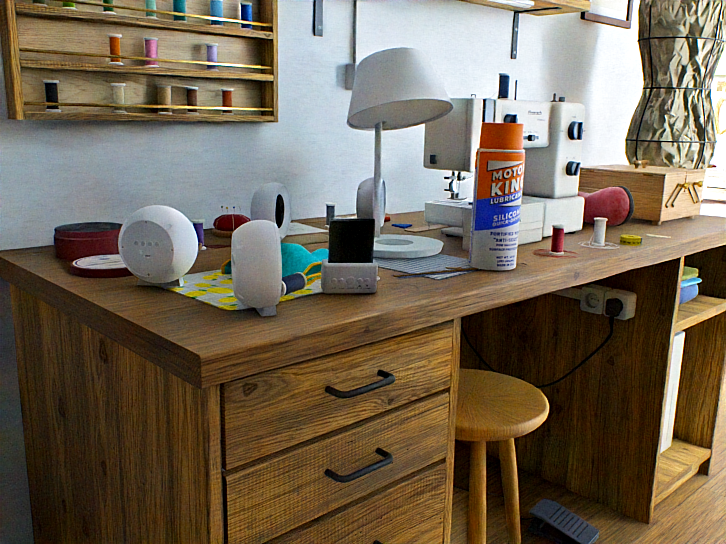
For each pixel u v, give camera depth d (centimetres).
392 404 102.9
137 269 101.4
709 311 184.4
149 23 135.8
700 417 204.9
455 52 205.5
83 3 127.1
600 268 133.0
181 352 78.8
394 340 100.8
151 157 147.1
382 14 183.8
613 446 184.5
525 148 157.9
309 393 91.3
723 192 578.4
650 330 172.8
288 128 169.6
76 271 110.6
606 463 186.7
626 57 272.9
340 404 95.5
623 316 172.9
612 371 181.8
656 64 224.3
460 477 202.0
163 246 99.9
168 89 142.3
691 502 191.2
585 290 179.5
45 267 116.3
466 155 135.1
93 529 113.9
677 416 210.0
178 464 87.8
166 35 143.7
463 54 208.1
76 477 116.5
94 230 131.7
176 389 85.4
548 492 194.9
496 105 137.1
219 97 154.4
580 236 158.5
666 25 218.4
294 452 91.4
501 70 221.6
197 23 147.9
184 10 141.7
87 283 106.1
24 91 127.3
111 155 141.2
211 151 156.5
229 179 160.9
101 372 102.2
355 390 92.1
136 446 96.6
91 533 114.9
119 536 105.9
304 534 95.2
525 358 201.2
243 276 86.9
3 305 132.2
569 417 193.1
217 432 82.6
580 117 156.2
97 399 104.8
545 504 178.0
